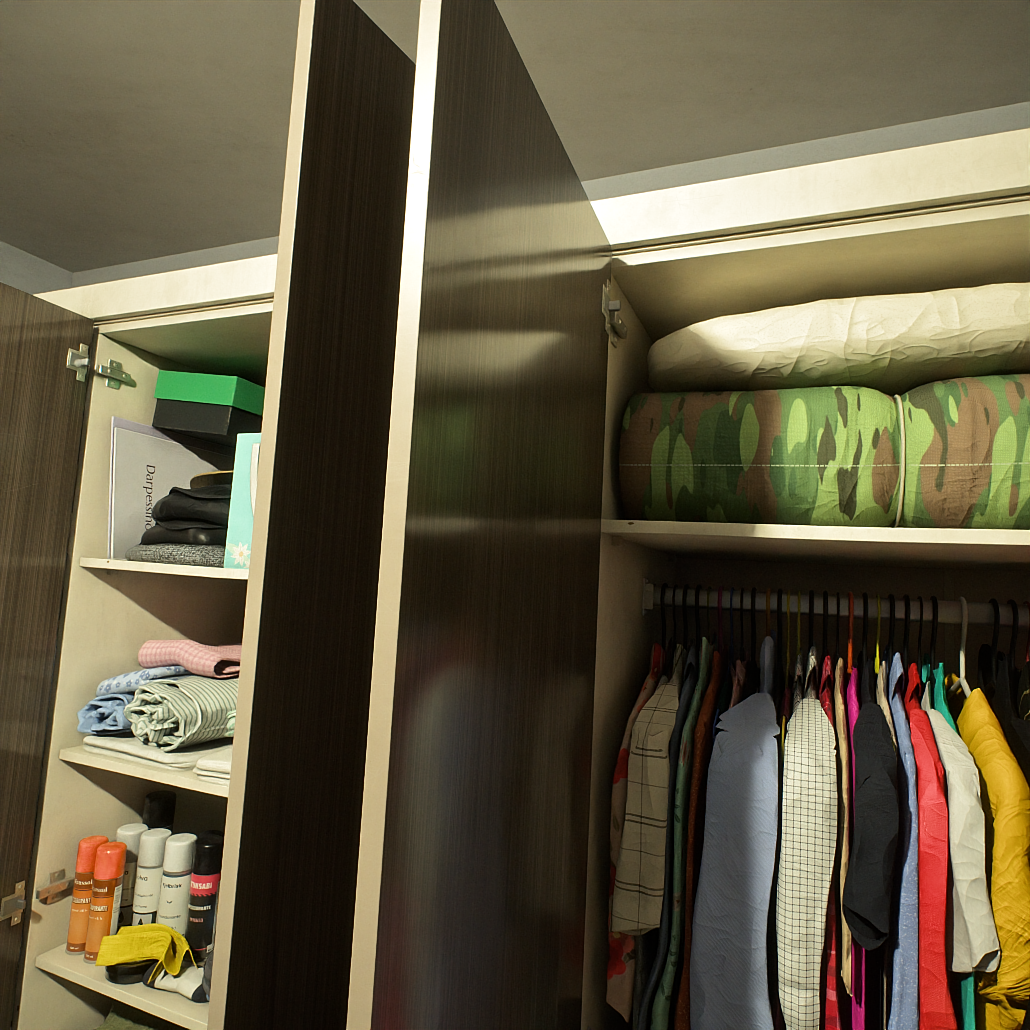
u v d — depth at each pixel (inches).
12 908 42.49
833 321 31.64
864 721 31.50
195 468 54.14
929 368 31.81
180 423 50.18
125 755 44.14
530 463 22.95
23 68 49.61
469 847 18.77
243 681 17.03
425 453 16.17
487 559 19.68
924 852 27.19
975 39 42.72
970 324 29.62
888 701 35.12
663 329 41.79
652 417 34.39
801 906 28.59
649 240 32.81
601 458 32.00
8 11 44.51
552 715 25.54
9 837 42.36
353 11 19.88
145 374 51.21
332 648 18.98
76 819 46.67
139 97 52.03
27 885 44.59
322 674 18.67
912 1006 27.80
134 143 57.74
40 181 64.29
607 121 51.96
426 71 16.55
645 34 43.67
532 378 23.02
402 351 15.89
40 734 44.06
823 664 36.10
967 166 27.94
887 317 30.82
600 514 31.96
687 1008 30.73
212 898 45.43
